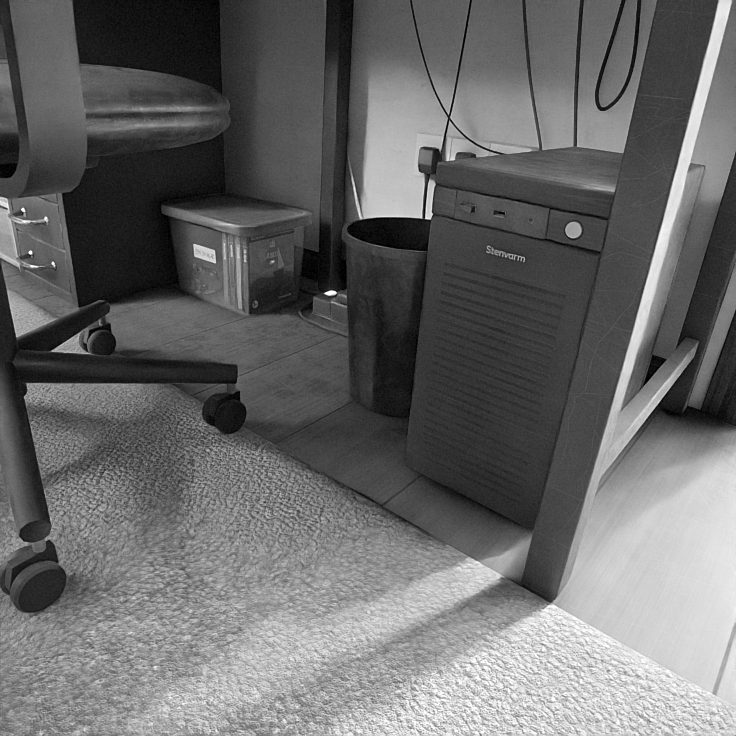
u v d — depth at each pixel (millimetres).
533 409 637
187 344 1113
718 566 668
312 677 512
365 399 928
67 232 1170
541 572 599
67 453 777
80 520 667
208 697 488
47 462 757
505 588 616
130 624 548
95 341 1002
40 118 416
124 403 899
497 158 677
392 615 577
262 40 1371
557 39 965
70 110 430
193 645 532
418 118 1176
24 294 1293
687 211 774
